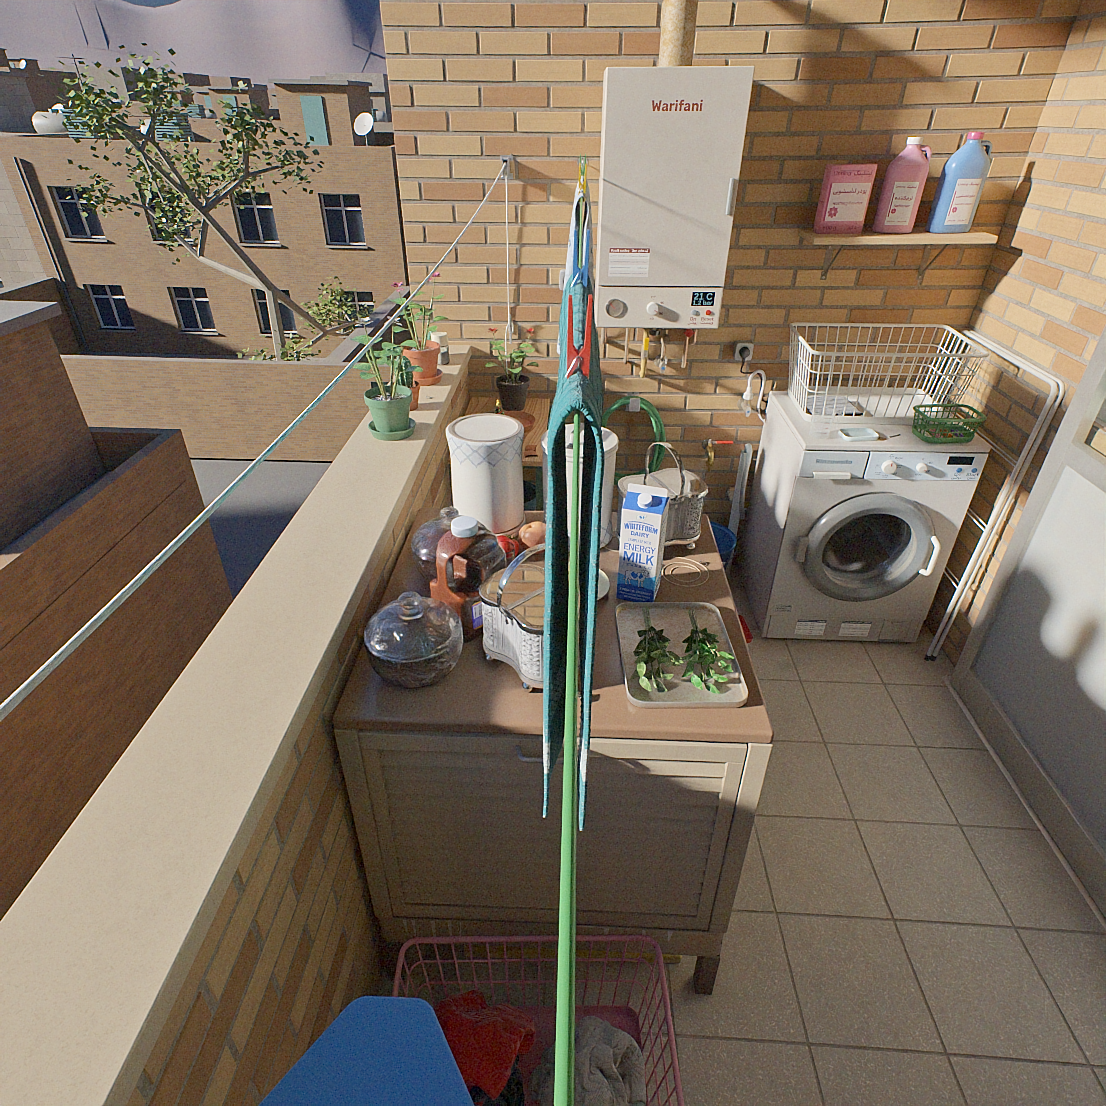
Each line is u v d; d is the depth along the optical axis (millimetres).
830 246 2515
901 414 2537
